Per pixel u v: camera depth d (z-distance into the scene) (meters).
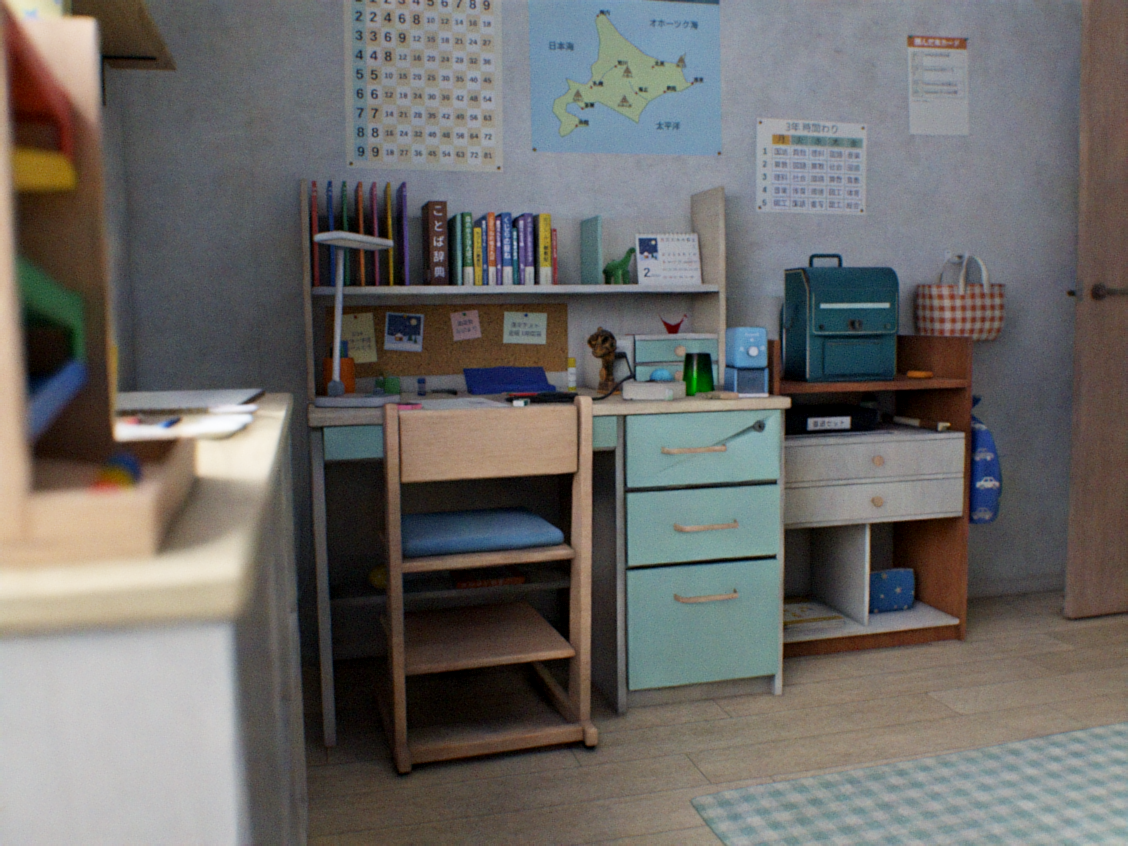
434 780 2.007
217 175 2.556
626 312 2.837
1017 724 2.224
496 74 2.706
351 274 2.641
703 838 1.763
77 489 0.651
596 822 1.828
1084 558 2.953
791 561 3.039
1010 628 2.912
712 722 2.277
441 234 2.529
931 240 3.081
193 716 0.486
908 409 3.013
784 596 3.044
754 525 2.357
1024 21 3.093
